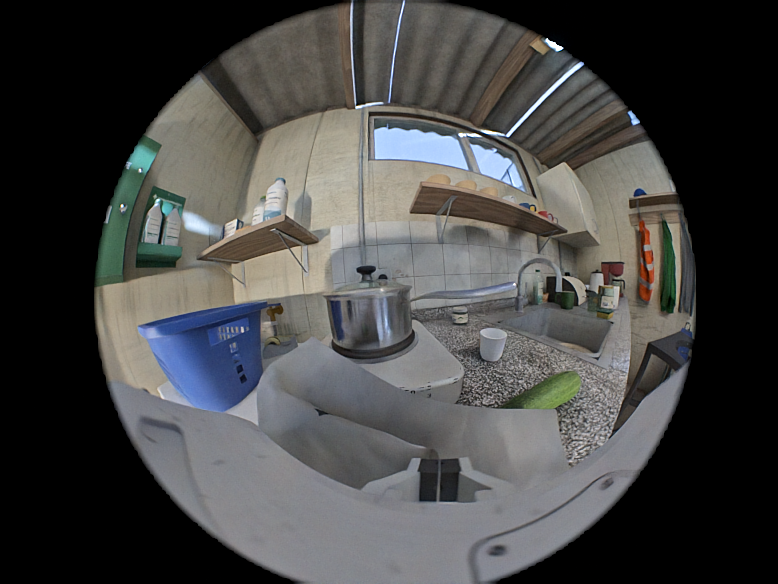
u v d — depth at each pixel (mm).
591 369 89
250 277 492
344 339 201
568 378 82
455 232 581
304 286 540
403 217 555
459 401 160
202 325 95
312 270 537
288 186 460
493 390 162
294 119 352
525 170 619
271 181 435
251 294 502
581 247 701
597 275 408
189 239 176
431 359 186
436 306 610
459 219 584
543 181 546
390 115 480
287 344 450
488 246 609
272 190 290
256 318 250
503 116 362
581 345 276
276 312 501
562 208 490
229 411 113
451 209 501
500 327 402
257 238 318
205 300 296
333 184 495
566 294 398
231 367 153
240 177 356
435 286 599
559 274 299
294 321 550
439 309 603
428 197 417
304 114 355
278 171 431
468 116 474
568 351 165
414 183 538
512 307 629
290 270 522
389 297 201
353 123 435
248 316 220
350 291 188
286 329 549
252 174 396
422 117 493
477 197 386
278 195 308
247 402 158
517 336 313
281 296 529
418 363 180
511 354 241
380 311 196
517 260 644
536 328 493
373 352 202
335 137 443
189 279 206
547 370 153
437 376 147
